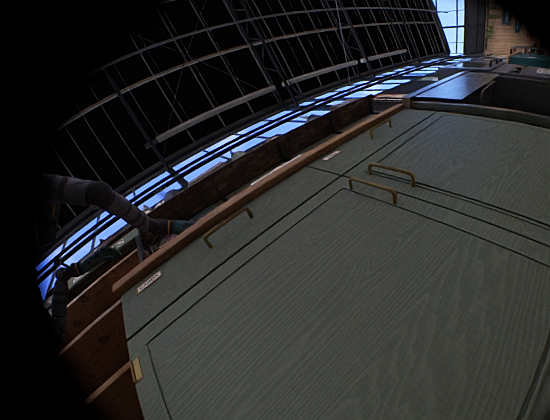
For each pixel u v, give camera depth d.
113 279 0.971
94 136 2.889
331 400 0.242
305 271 0.396
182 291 0.430
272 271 0.412
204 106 3.907
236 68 4.097
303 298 0.356
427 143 0.658
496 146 0.572
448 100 1.235
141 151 3.412
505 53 7.088
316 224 0.483
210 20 3.543
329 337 0.300
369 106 2.797
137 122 2.852
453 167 0.533
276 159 2.198
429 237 0.389
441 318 0.283
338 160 0.698
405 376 0.244
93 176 3.000
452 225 0.398
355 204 0.505
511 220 0.376
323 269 0.390
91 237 1.989
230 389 0.271
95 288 0.912
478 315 0.272
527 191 0.415
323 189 0.589
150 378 0.301
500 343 0.239
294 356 0.291
